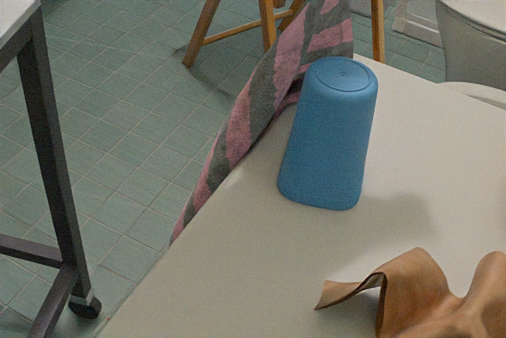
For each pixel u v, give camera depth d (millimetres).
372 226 459
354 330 396
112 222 1520
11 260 1411
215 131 1787
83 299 1256
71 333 1294
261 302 405
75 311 1311
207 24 1799
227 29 2167
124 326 382
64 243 1130
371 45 2180
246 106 471
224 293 407
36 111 906
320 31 460
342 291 399
